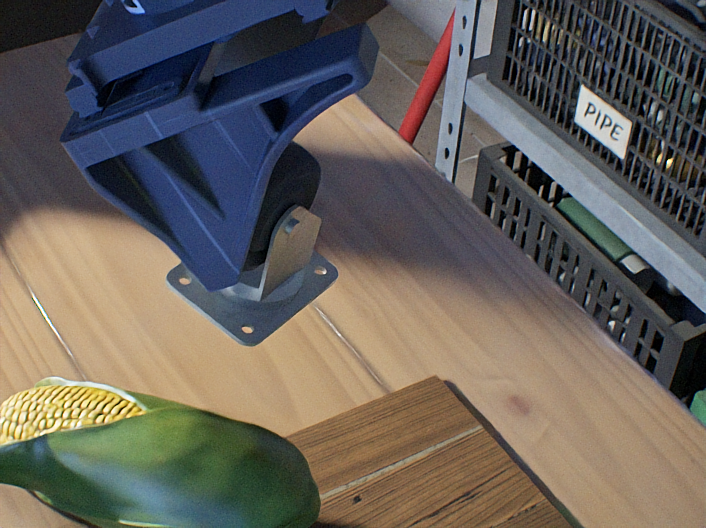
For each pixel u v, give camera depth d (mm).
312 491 515
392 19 2389
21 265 676
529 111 1525
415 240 703
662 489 577
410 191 735
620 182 1421
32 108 784
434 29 2328
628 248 1529
